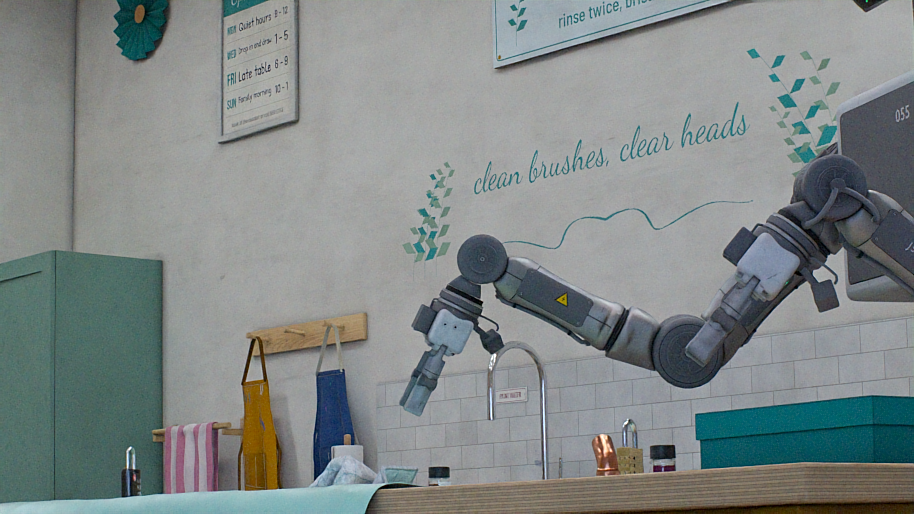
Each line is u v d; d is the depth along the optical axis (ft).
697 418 5.875
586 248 19.134
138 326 24.527
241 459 23.217
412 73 21.413
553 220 19.522
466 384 20.252
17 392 24.240
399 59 21.608
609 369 18.714
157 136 25.272
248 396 22.750
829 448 5.452
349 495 6.060
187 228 24.537
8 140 26.217
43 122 26.622
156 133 25.297
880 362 16.303
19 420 24.143
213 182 24.183
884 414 5.356
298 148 22.891
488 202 20.282
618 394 18.594
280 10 23.368
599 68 19.215
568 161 19.433
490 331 8.931
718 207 17.878
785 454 5.585
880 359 16.306
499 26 20.295
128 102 25.904
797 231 6.642
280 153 23.156
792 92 17.321
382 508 5.963
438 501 5.769
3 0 26.435
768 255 6.627
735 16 17.917
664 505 5.090
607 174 19.004
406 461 20.870
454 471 20.273
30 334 24.107
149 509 6.902
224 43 24.221
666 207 18.373
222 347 23.719
